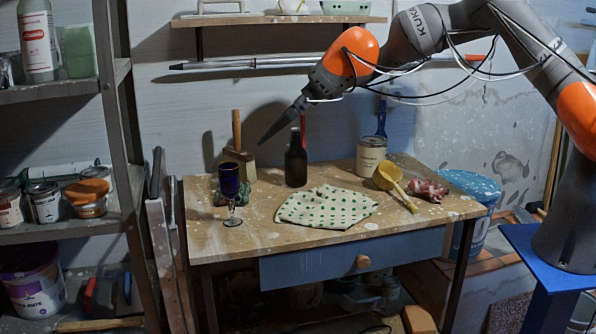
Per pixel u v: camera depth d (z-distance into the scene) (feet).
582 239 2.997
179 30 4.009
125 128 4.202
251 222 3.555
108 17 2.601
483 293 4.983
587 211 2.945
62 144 4.057
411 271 5.576
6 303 3.984
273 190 4.152
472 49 4.974
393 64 3.666
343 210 3.660
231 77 4.334
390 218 3.607
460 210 3.721
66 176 3.838
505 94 5.372
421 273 5.314
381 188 4.110
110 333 3.549
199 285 5.141
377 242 3.516
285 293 4.891
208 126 4.454
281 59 4.203
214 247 3.187
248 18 3.695
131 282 4.162
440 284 4.880
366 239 3.469
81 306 3.863
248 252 3.169
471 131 5.421
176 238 3.269
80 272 4.405
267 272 3.309
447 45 3.361
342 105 4.806
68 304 3.877
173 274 3.298
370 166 4.341
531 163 5.989
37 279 3.478
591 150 2.713
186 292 3.476
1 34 3.477
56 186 3.146
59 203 3.124
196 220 3.581
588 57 5.283
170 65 3.943
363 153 4.327
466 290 4.851
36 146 3.976
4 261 3.487
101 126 4.119
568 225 3.075
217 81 4.308
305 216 3.602
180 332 3.527
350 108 4.848
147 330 3.625
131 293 4.033
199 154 4.537
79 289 4.114
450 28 3.254
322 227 3.444
